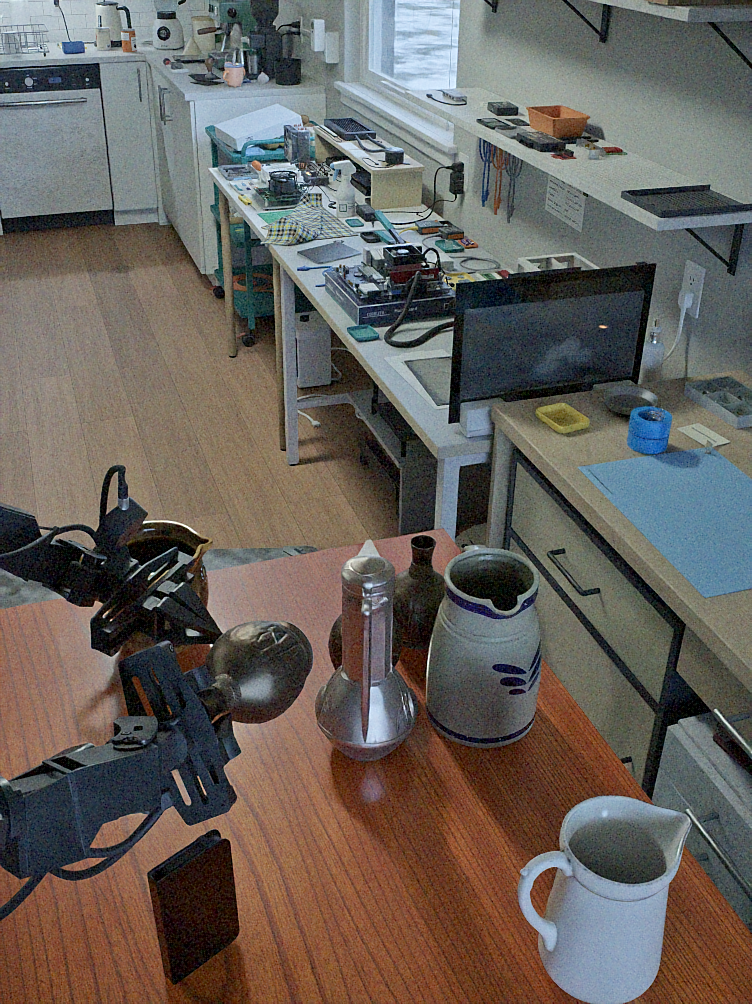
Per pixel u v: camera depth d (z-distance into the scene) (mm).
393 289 2643
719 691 1493
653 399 2038
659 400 2077
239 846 1190
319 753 1318
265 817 1227
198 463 3586
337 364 4309
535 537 2056
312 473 3536
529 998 1031
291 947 1078
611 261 2648
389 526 3259
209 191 4753
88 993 1029
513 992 1037
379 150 3594
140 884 1143
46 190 5672
